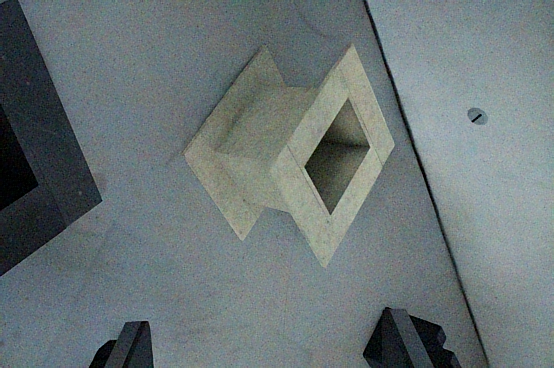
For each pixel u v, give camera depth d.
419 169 0.316
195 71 0.203
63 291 0.177
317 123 0.185
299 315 0.259
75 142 0.128
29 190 0.123
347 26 0.258
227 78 0.213
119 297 0.192
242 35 0.216
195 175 0.208
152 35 0.189
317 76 0.248
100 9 0.175
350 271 0.282
